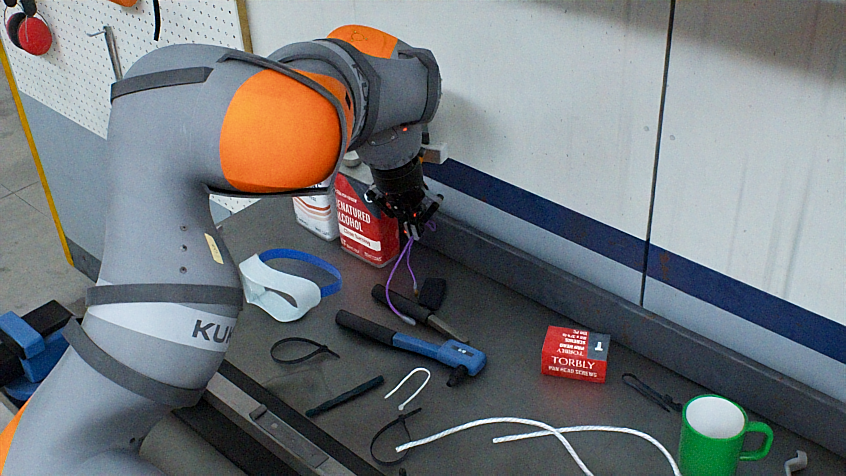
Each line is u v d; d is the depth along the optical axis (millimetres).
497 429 1361
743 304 1319
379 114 1145
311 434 1317
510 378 1443
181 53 897
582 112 1364
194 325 861
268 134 860
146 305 847
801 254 1216
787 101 1133
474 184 1603
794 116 1136
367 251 1687
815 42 1076
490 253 1612
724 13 1138
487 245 1608
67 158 2866
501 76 1444
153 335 846
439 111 1581
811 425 1296
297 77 888
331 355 1507
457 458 1321
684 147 1268
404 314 1580
